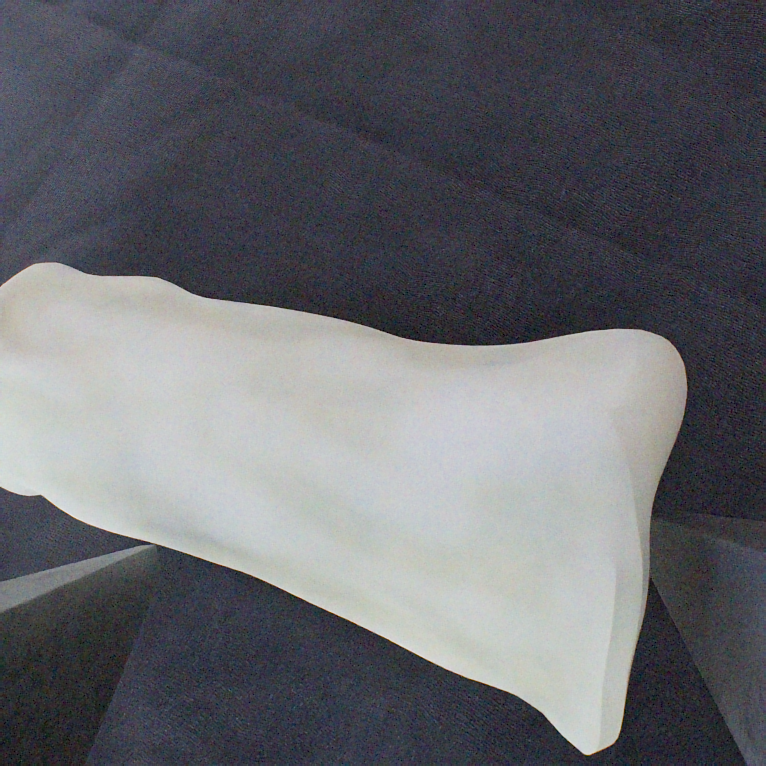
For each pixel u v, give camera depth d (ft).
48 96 0.580
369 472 0.283
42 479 0.365
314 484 0.294
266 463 0.303
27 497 0.491
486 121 0.507
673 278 0.454
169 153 0.545
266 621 0.442
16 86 0.587
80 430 0.341
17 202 0.561
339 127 0.528
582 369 0.269
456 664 0.310
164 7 0.587
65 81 0.582
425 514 0.269
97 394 0.338
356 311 0.487
